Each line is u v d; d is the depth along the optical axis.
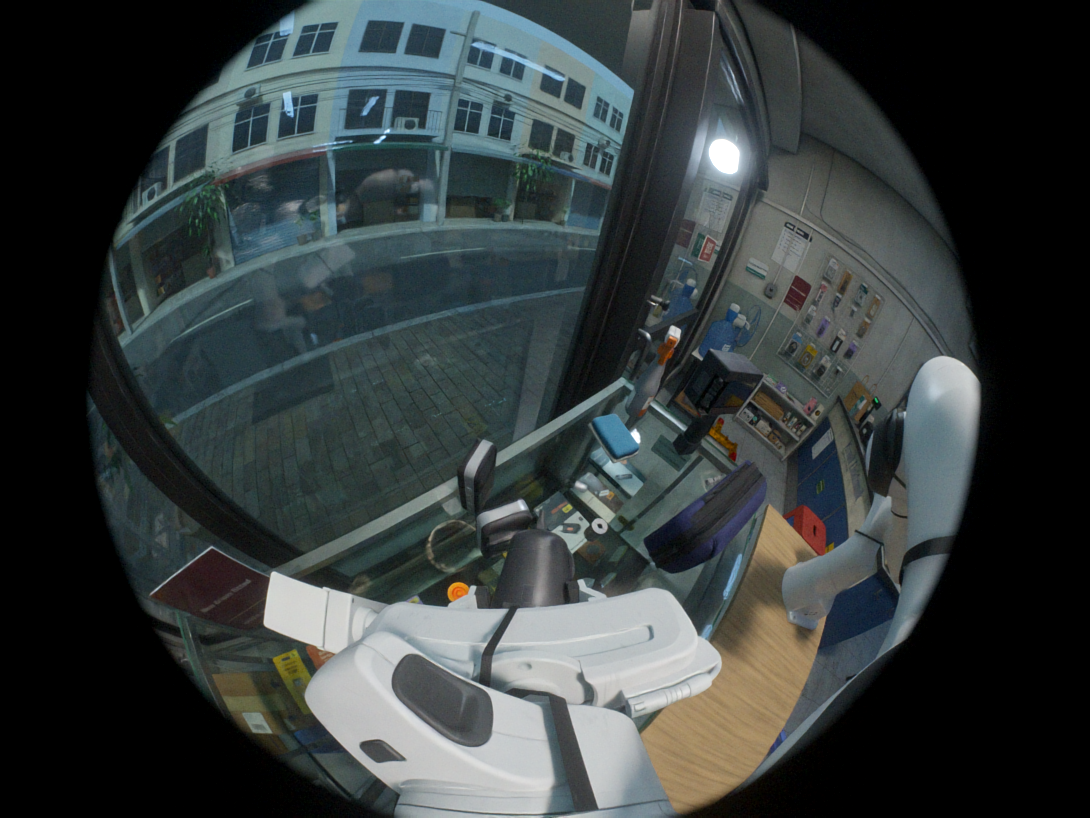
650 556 0.327
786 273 1.512
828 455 1.206
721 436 1.913
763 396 1.940
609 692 0.068
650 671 0.071
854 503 0.657
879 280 0.737
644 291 0.656
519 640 0.106
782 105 0.449
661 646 0.083
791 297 1.553
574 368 0.876
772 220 1.403
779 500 1.519
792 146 0.800
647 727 0.158
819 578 0.245
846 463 0.920
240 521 0.275
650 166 0.466
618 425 0.524
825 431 1.421
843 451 1.018
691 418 1.916
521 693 0.055
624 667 0.075
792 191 1.108
